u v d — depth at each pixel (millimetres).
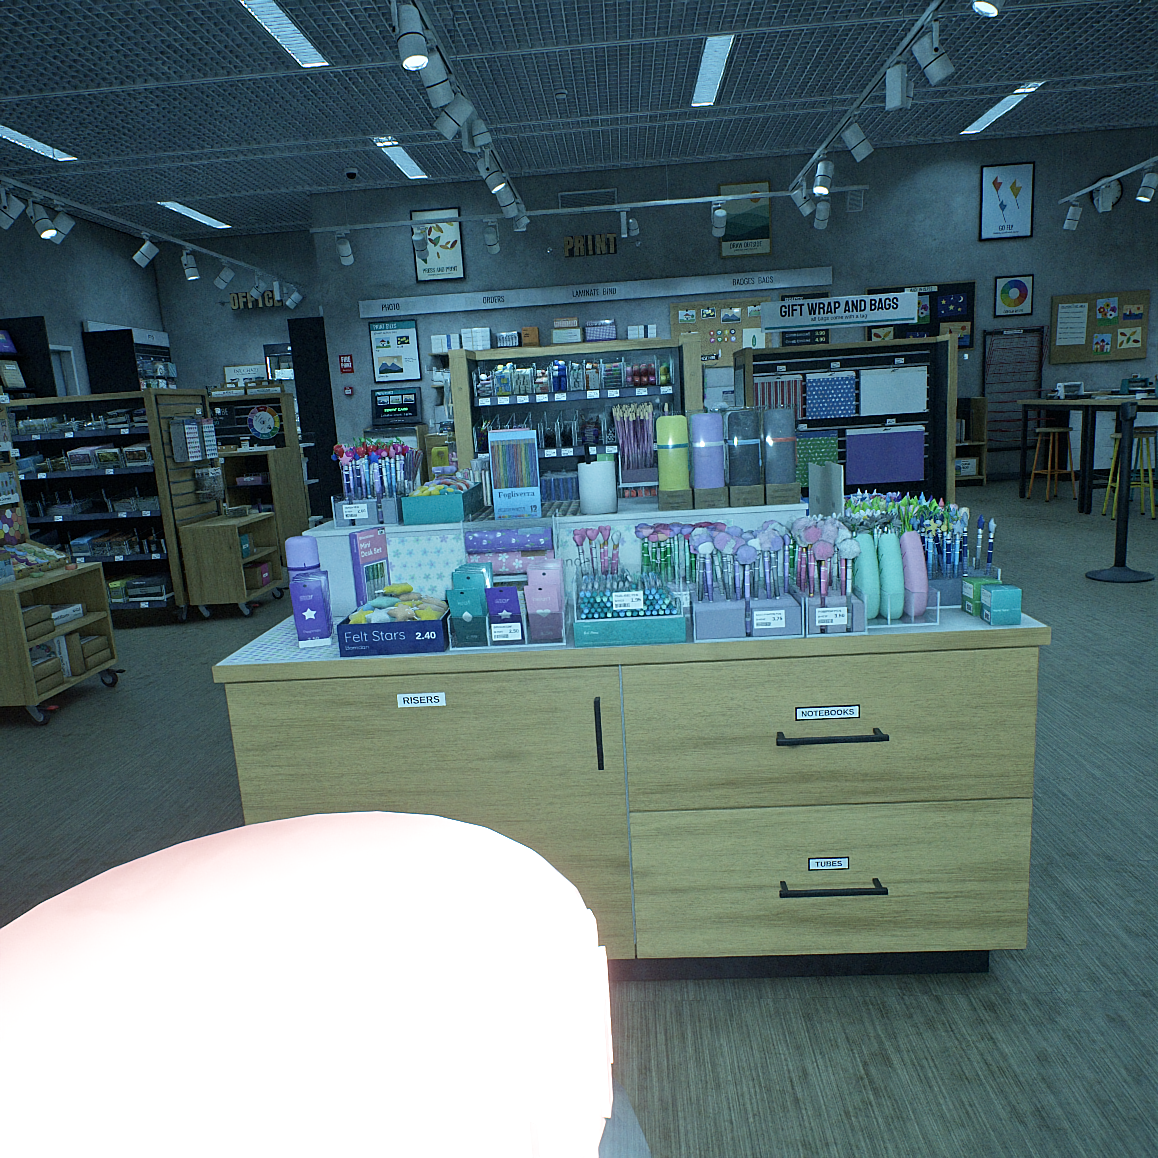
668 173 9396
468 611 1590
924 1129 1364
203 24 5475
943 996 1656
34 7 5084
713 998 1692
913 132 8794
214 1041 105
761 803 1599
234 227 11020
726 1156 1339
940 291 9468
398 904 131
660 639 1563
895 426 5891
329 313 9868
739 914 1645
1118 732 2808
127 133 7371
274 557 5776
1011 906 1614
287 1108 94
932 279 9469
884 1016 1614
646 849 1629
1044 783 2492
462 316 9799
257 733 1623
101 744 3295
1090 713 2979
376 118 7404
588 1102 105
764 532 1589
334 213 9653
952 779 1571
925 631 1534
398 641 1602
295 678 1604
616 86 7029
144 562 5544
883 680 1542
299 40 5790
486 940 121
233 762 3036
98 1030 108
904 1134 1357
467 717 1596
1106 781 2479
